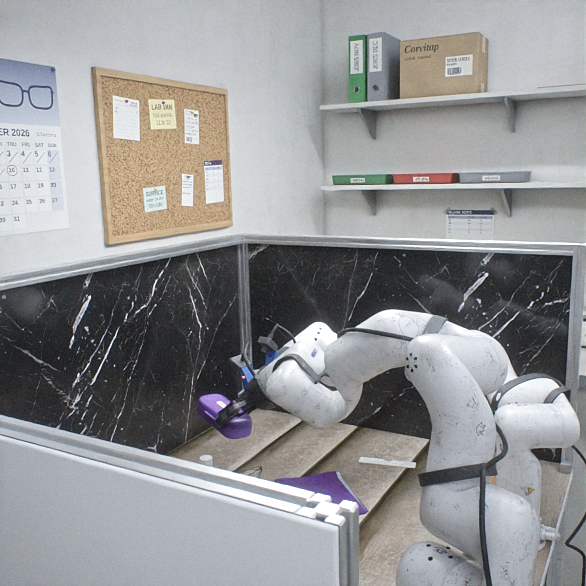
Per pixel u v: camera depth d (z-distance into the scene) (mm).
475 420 826
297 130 2710
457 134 2645
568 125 2443
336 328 2083
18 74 1503
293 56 2638
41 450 488
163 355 1892
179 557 435
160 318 1868
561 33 2400
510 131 2545
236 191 2338
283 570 392
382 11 2704
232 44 2253
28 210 1553
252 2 2346
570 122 2438
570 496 2072
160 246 1990
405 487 1694
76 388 1609
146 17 1867
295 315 2150
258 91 2422
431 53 2444
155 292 1841
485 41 2459
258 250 2177
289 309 2158
